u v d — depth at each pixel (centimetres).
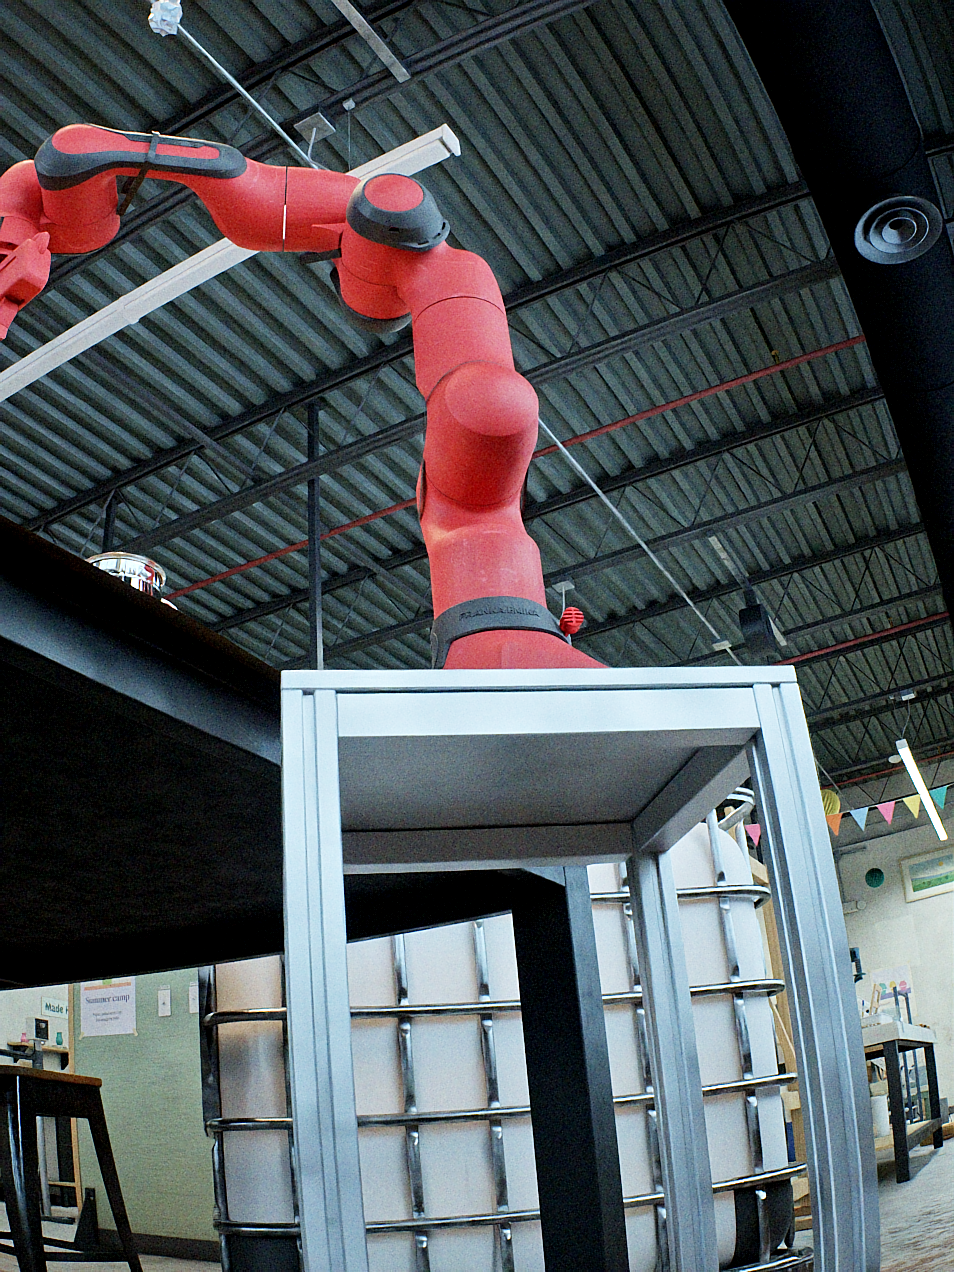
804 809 82.2
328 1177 65.1
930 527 520.9
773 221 446.3
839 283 482.6
